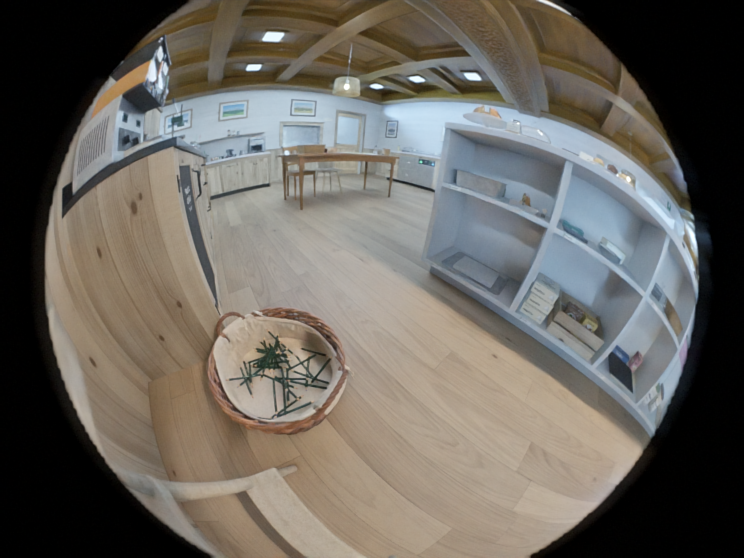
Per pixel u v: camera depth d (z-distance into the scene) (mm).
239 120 3041
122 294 301
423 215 2686
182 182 448
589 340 592
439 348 898
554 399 568
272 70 2386
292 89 3290
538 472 286
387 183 4861
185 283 505
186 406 445
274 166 4300
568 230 646
